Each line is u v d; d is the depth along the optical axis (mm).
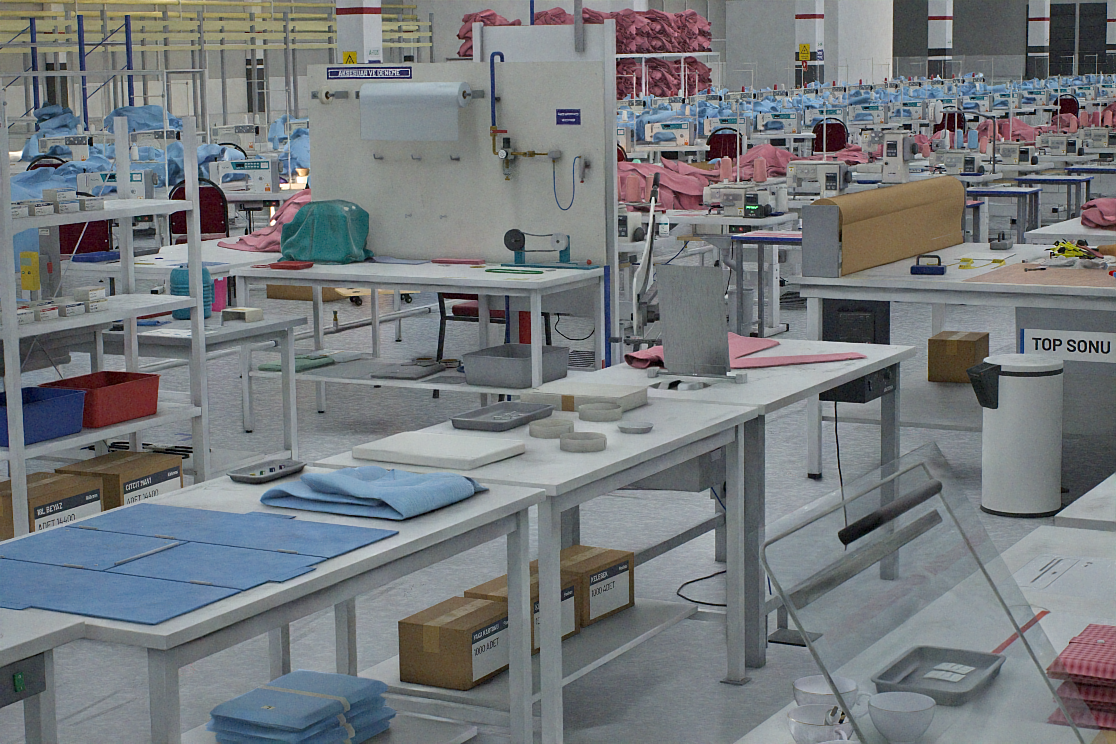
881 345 7318
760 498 6273
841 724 3068
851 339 12144
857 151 19344
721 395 6331
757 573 6295
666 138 24100
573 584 5886
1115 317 11274
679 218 13454
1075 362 11417
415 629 5463
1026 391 8205
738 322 12836
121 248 7894
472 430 5819
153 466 7649
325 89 10552
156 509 4848
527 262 10259
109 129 25477
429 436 5570
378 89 10359
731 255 15245
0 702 3536
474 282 9639
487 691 5412
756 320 13066
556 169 10114
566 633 5869
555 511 5144
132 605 4007
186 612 3965
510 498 4932
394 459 5376
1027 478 8255
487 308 10596
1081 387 9715
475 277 9716
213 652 4011
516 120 10181
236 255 10966
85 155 20120
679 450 5764
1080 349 11392
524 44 10298
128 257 7890
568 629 5877
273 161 16374
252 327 8238
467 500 4918
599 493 5364
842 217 8891
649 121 22920
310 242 10477
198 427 7836
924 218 9779
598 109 9964
